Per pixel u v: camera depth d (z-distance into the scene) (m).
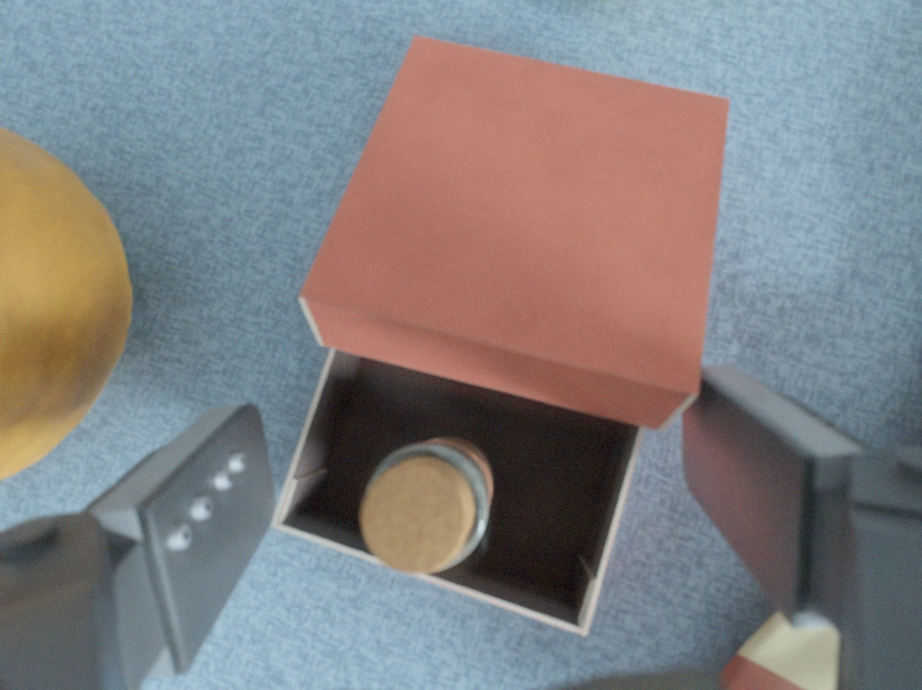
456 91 0.115
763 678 0.107
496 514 0.124
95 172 0.140
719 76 0.133
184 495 0.076
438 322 0.094
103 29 0.144
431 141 0.109
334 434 0.127
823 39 0.132
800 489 0.067
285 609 0.126
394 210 0.103
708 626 0.120
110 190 0.139
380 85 0.138
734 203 0.130
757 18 0.134
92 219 0.109
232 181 0.138
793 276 0.127
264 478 0.103
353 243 0.100
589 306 0.095
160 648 0.070
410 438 0.127
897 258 0.126
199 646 0.076
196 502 0.078
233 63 0.141
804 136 0.130
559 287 0.097
